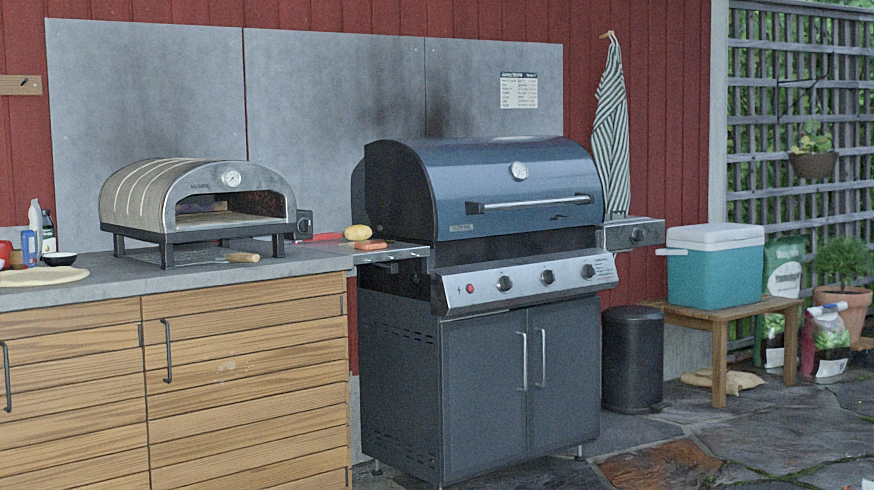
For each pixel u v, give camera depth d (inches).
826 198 229.22
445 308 123.95
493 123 160.76
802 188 221.29
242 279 106.64
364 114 145.19
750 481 137.93
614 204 175.06
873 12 234.78
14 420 94.55
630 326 169.13
